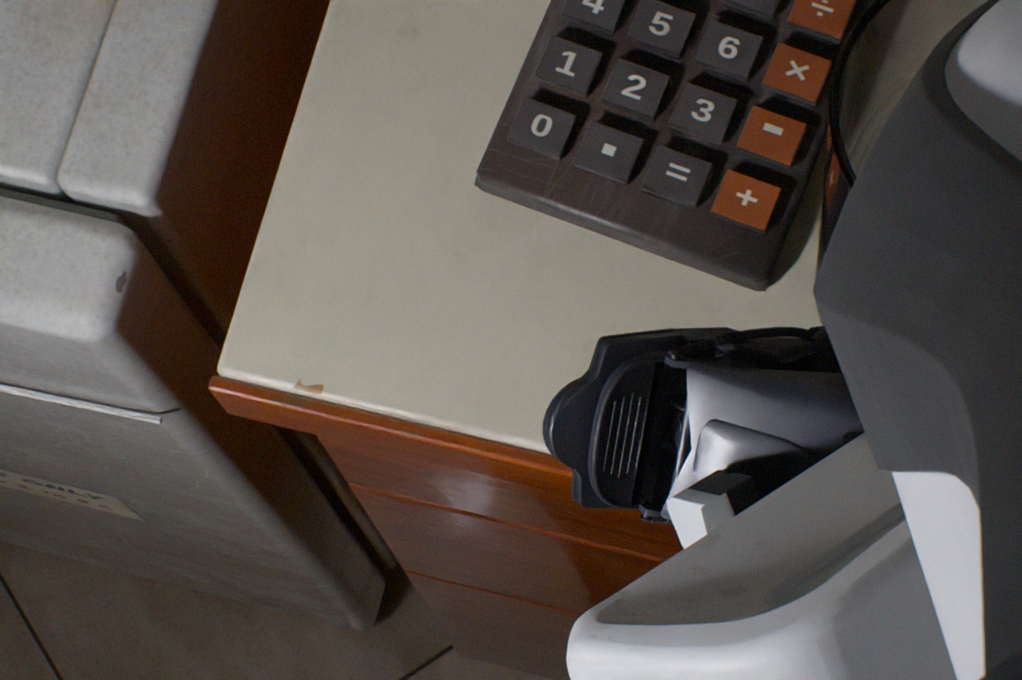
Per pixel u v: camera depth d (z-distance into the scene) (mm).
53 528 1306
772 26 638
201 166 764
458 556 936
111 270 706
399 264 636
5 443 993
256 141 833
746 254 618
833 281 186
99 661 1510
